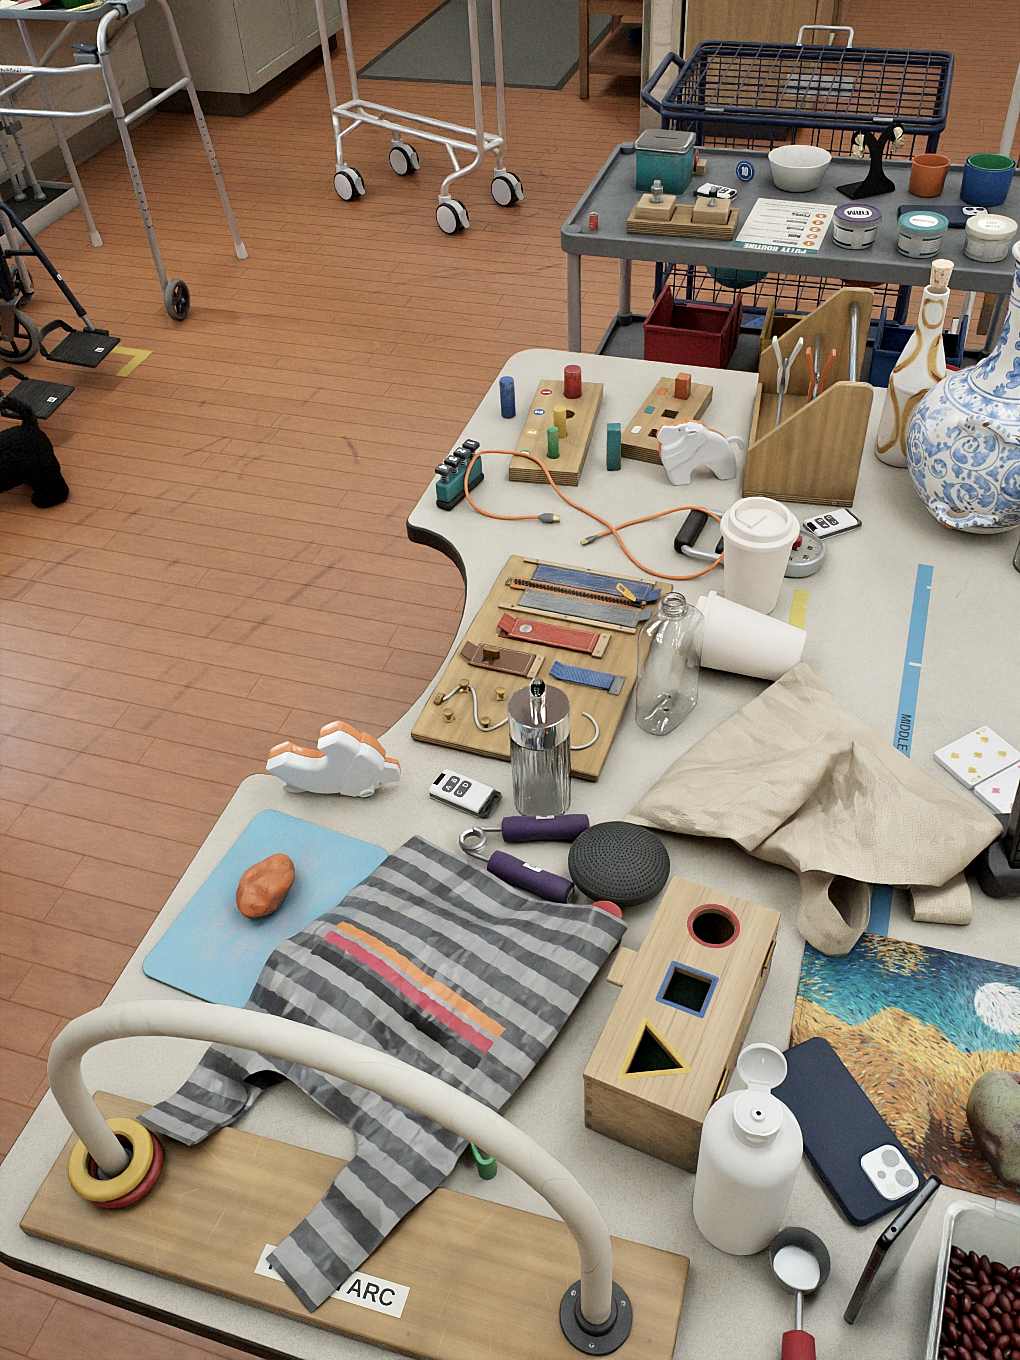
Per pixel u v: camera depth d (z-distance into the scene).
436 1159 0.952
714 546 1.552
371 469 3.062
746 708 1.315
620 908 1.144
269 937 1.131
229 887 1.176
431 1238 0.909
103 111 3.285
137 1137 0.947
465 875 1.166
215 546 2.848
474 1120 0.681
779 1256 0.904
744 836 1.123
